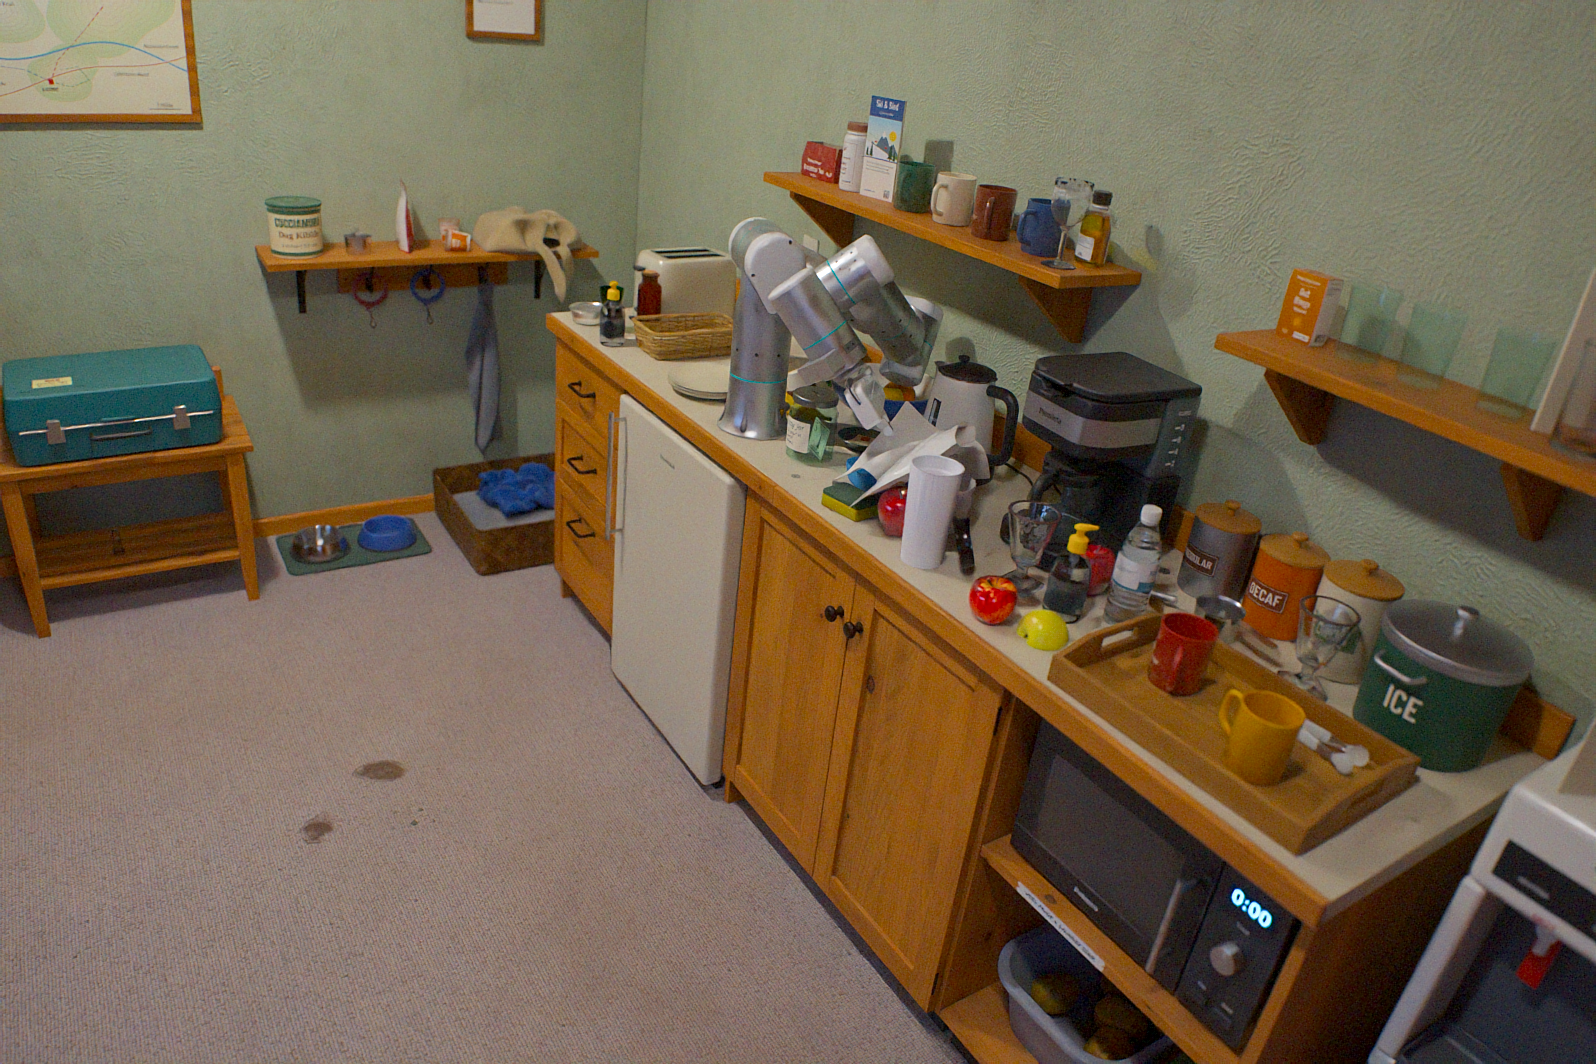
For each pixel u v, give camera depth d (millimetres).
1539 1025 1316
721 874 2399
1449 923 1289
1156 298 1997
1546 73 1388
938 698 1818
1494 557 1556
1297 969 1306
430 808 2482
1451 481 1593
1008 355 2348
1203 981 1482
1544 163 1411
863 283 2021
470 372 3634
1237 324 1862
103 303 2994
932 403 2171
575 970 2119
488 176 3432
